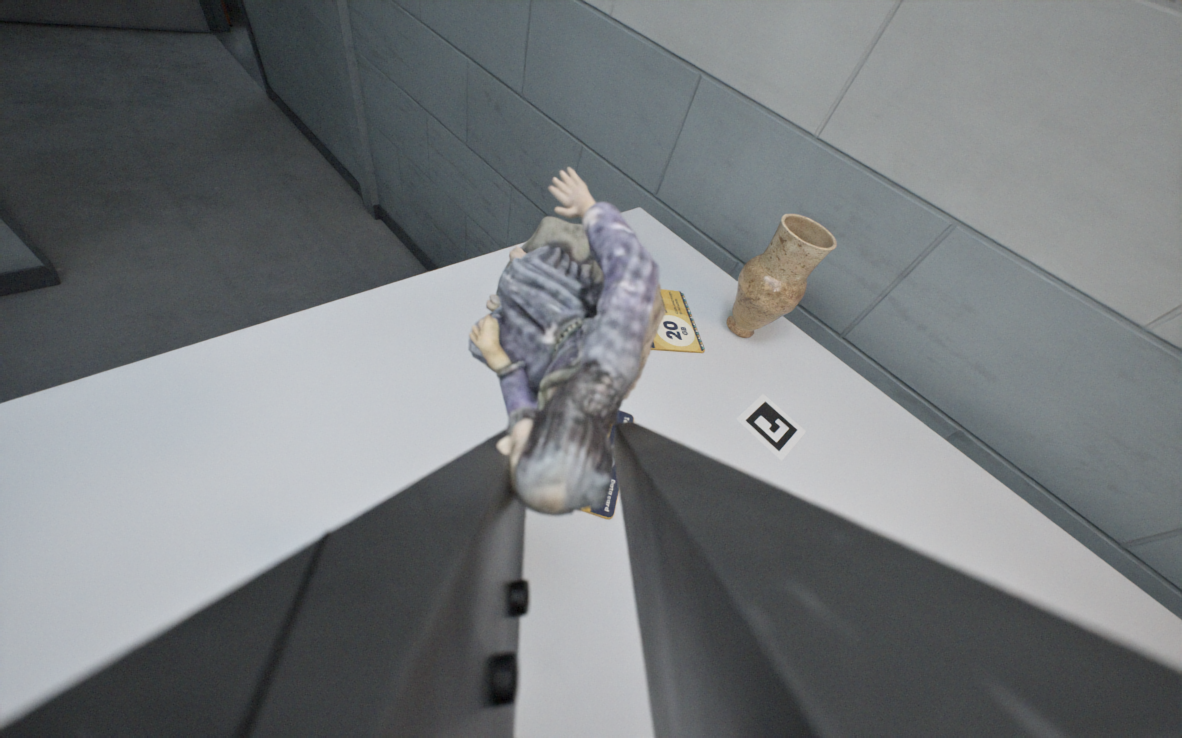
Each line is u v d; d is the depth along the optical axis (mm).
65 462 309
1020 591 465
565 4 808
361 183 1862
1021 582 473
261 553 306
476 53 1038
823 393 589
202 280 1488
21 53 2009
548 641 319
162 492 313
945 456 574
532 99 973
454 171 1340
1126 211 446
